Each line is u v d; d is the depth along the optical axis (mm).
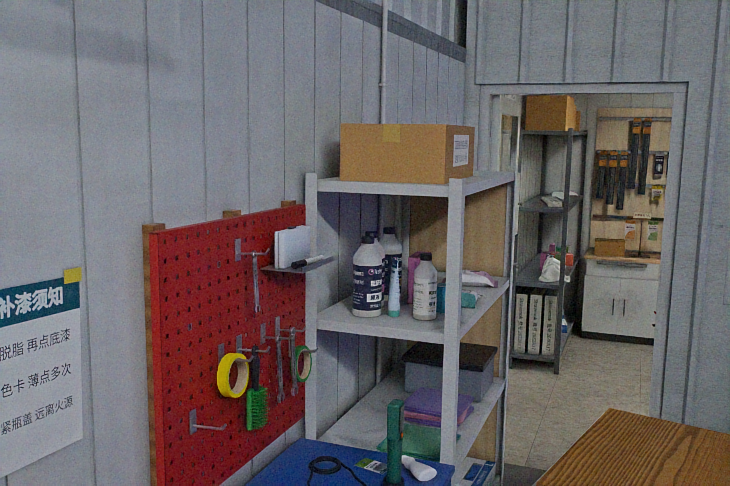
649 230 6394
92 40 1241
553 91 3637
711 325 3503
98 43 1255
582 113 6702
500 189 2705
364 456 1983
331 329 2062
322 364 2272
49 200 1176
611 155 6516
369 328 2019
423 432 2240
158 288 1389
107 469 1354
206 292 1540
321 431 2302
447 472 1896
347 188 1984
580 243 6819
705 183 3411
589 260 6455
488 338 2803
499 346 2791
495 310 2777
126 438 1399
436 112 3317
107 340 1329
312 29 2040
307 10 2003
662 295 3584
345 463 1940
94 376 1303
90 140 1253
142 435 1445
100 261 1297
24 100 1114
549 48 3596
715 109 3351
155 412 1434
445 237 2809
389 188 1939
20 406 1145
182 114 1496
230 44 1649
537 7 3590
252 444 1778
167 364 1427
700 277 3475
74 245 1235
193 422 1521
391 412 1698
